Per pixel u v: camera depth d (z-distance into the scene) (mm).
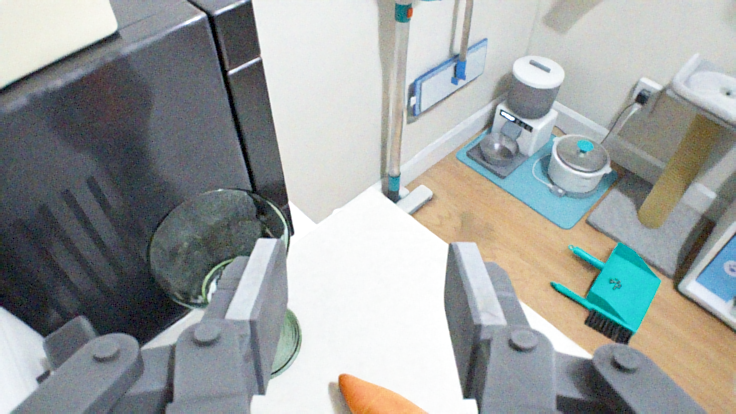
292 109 1093
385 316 364
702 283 1323
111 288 338
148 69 267
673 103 1463
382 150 1464
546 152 1769
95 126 263
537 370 84
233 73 313
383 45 1189
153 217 331
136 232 328
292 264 396
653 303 1350
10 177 241
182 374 82
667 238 1477
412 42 1265
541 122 1653
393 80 1224
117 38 258
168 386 85
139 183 307
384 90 1299
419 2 1191
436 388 327
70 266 302
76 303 321
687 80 1179
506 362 86
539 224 1552
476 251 124
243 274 113
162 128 297
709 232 1515
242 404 70
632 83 1537
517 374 83
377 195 444
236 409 69
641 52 1457
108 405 78
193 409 69
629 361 83
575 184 1576
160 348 95
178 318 429
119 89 261
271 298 114
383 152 1475
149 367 89
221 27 286
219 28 286
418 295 376
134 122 280
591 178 1545
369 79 1227
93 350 84
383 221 425
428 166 1713
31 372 172
